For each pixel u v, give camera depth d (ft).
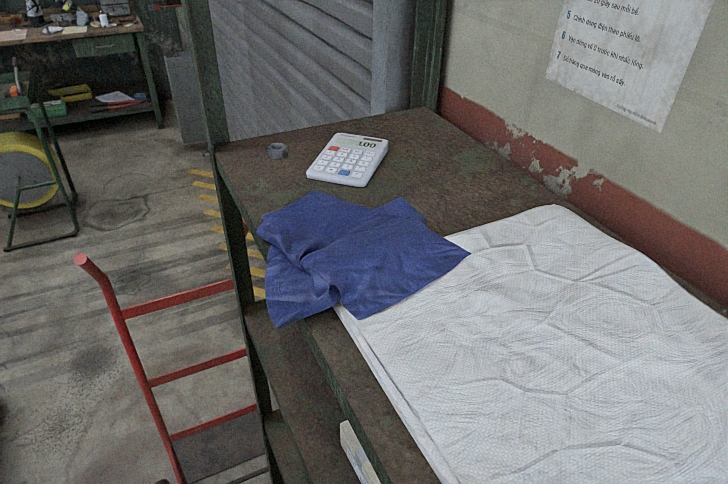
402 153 2.920
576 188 2.533
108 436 6.451
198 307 8.364
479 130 3.128
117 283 8.811
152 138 13.478
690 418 1.473
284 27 5.430
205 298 8.540
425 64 3.327
